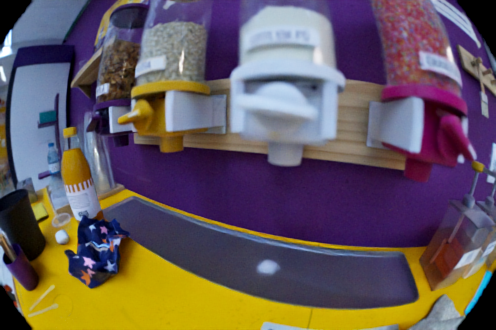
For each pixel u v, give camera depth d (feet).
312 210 1.057
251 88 0.495
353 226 0.968
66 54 1.817
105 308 0.376
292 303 0.550
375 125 0.643
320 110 0.440
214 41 0.982
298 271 0.779
